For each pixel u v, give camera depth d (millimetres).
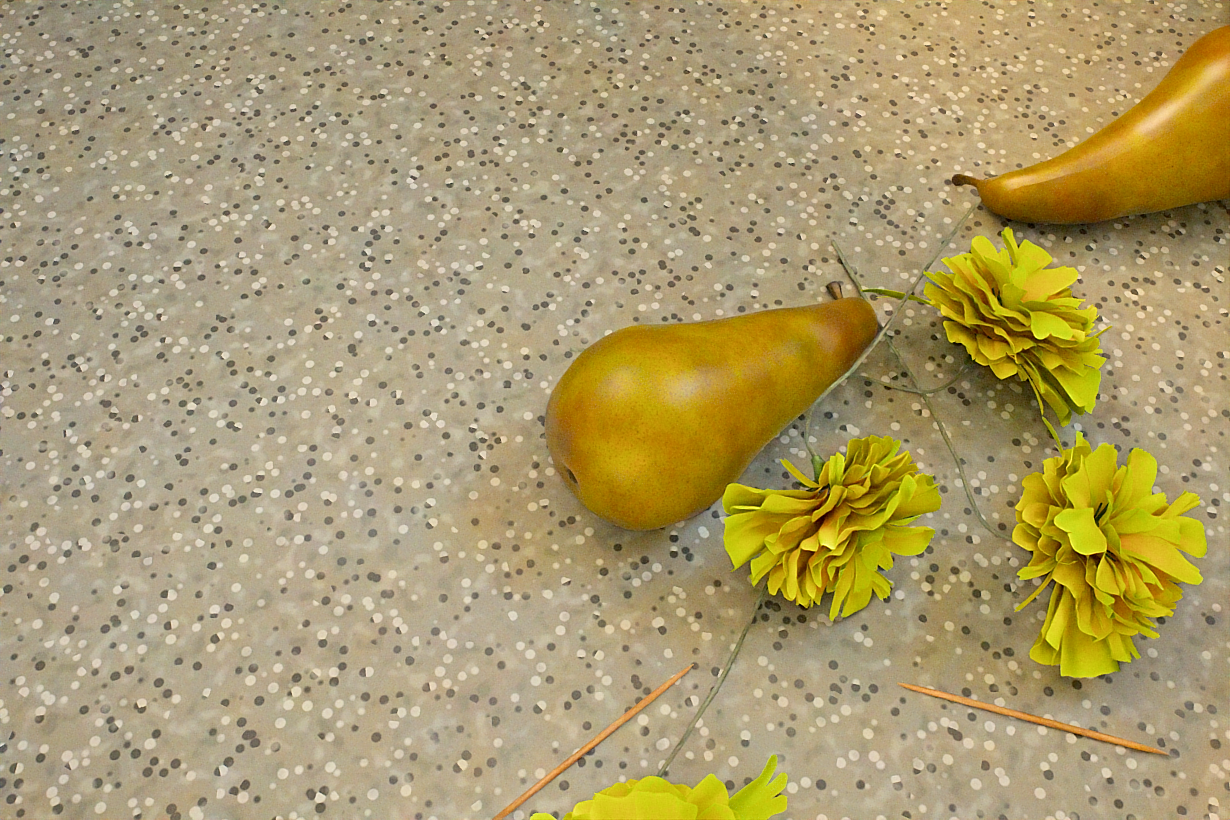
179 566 372
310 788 337
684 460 338
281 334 419
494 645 360
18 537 376
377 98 480
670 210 451
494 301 428
